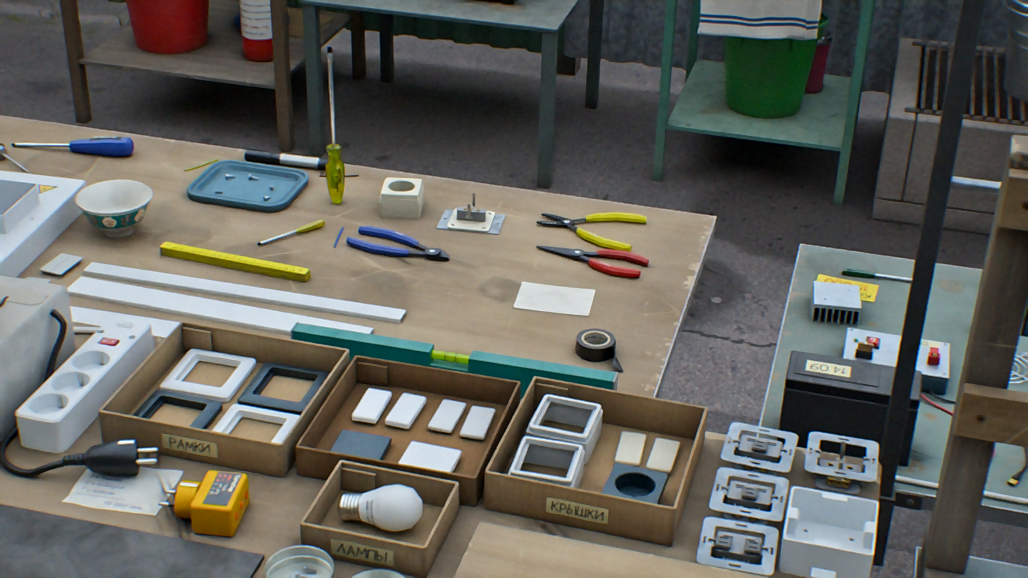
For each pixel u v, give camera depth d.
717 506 1.429
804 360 1.713
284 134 4.160
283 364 1.647
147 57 4.256
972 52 1.377
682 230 2.132
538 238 2.101
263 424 1.561
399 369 1.616
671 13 3.833
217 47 4.338
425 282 1.983
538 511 1.433
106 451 1.467
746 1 3.683
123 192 2.109
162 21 4.218
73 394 1.538
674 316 1.920
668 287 1.986
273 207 2.147
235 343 1.661
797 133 3.956
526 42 4.733
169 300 1.916
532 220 2.149
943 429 1.764
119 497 1.455
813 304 1.970
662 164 4.046
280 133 4.162
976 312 1.349
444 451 1.511
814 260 2.125
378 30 4.855
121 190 2.109
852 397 1.671
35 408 1.536
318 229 2.109
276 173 2.251
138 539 1.395
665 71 3.914
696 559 1.361
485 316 1.910
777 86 3.979
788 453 1.508
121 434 1.518
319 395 1.552
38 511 1.427
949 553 1.466
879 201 3.874
